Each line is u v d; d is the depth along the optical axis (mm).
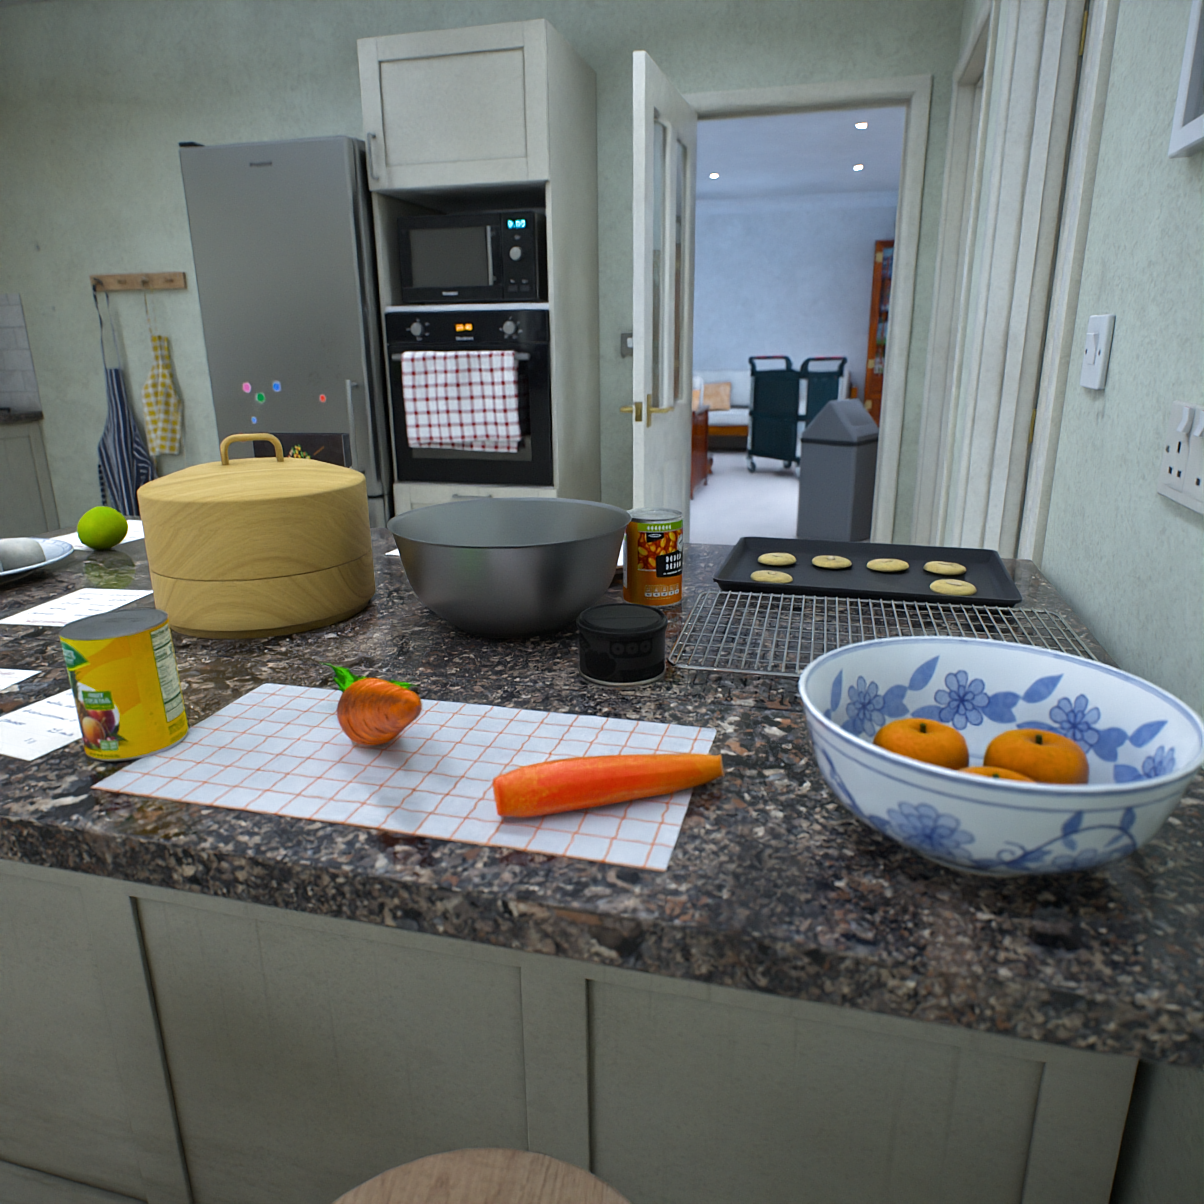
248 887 562
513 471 3065
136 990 1049
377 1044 980
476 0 3209
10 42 3737
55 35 3675
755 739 705
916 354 3161
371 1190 613
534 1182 618
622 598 1079
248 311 3044
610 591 1120
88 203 3857
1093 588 1023
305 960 972
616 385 3476
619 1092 908
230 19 3464
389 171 2878
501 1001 915
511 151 2766
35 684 835
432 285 3003
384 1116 1010
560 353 2981
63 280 4002
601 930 499
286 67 3460
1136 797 440
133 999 1055
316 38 3398
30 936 1084
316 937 958
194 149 2928
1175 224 840
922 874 526
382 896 535
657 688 809
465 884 522
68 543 1300
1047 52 1770
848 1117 842
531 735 714
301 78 3457
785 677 799
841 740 500
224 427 3201
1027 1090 783
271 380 3097
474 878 527
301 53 3429
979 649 644
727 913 493
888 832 503
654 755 614
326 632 975
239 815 600
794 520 5995
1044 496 1255
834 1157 860
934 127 2949
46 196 3902
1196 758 462
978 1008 451
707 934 481
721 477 7853
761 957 476
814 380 7398
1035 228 1862
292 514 932
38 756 688
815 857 545
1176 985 435
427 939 906
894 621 990
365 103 2836
